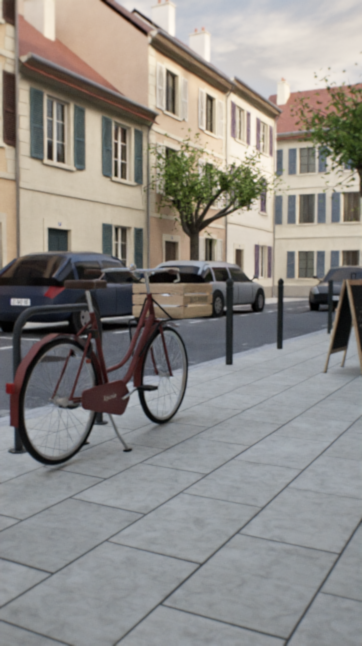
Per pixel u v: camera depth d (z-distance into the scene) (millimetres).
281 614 1813
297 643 1662
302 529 2438
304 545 2291
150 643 1663
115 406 3541
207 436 3886
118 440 3781
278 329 8663
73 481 3014
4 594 1922
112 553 2219
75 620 1776
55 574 2056
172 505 2697
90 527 2454
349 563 2139
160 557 2191
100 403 3407
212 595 1926
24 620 1773
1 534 2377
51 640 1672
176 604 1871
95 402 3365
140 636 1696
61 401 3211
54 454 3473
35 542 2309
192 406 4805
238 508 2663
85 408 3286
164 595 1925
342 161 14097
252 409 4689
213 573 2071
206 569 2100
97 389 3377
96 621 1772
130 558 2181
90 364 3432
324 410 4653
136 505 2694
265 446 3656
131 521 2519
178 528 2447
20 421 2945
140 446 3647
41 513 2595
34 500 2750
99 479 3048
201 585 1989
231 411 4623
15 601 1878
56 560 2162
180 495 2823
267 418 4388
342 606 1852
